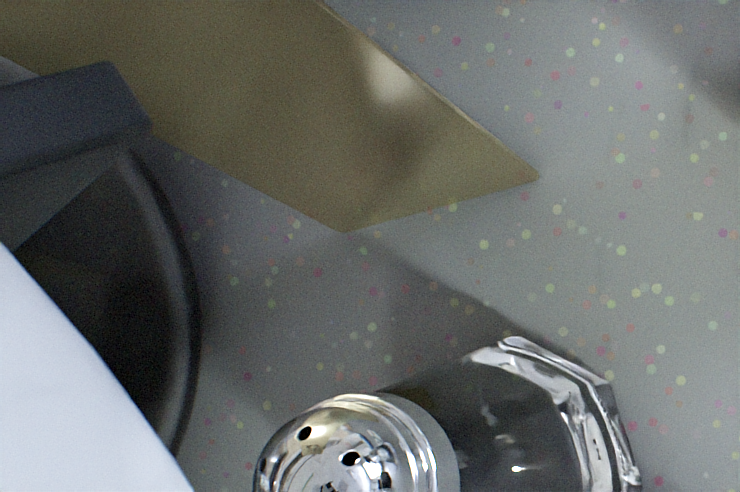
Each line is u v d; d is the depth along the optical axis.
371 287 0.320
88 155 0.088
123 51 0.232
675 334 0.302
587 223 0.307
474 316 0.313
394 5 0.320
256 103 0.256
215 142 0.268
